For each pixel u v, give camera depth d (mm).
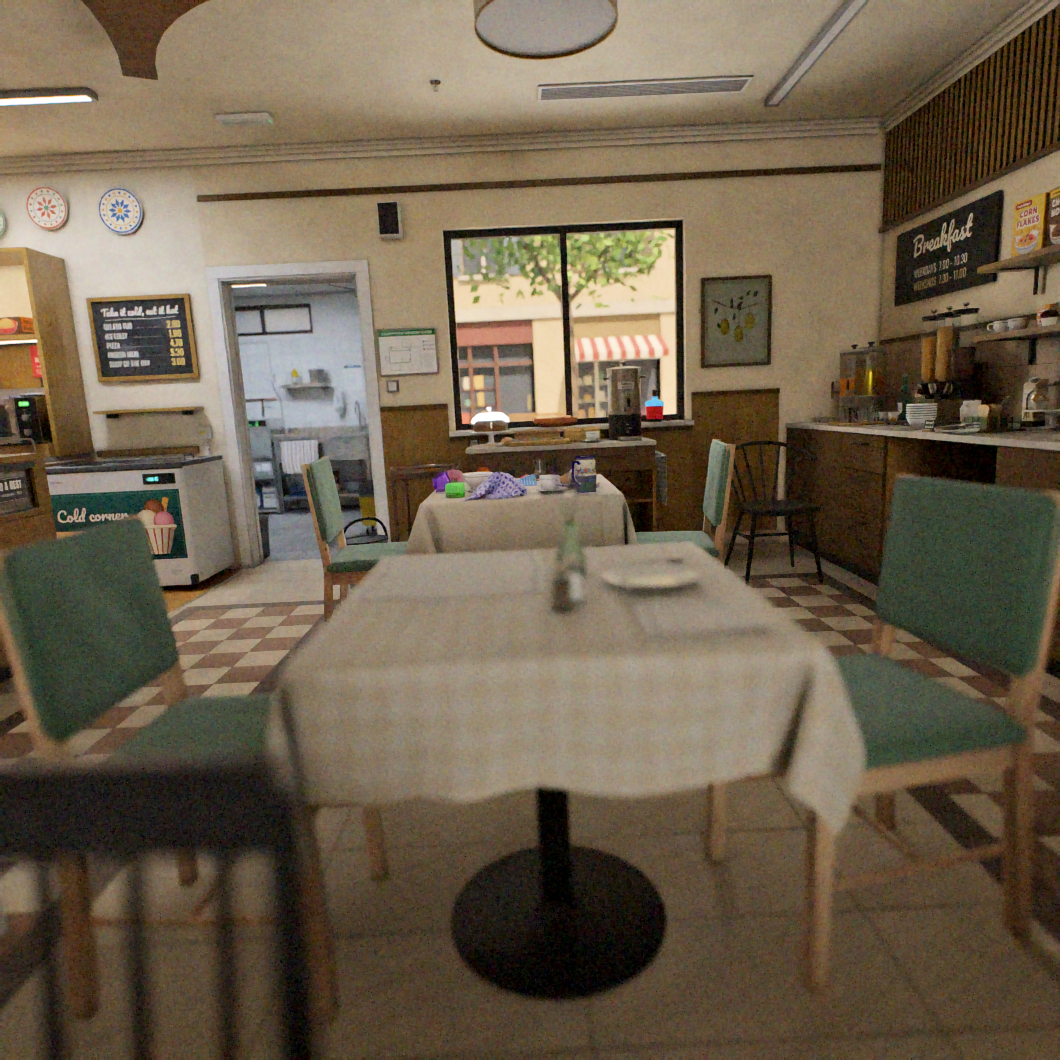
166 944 1567
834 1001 1338
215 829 532
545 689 1073
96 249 4993
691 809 1980
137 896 542
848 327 5147
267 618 4040
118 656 1455
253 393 8500
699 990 1377
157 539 4677
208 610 4267
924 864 1394
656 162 4933
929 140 4392
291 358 8433
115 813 534
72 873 1318
